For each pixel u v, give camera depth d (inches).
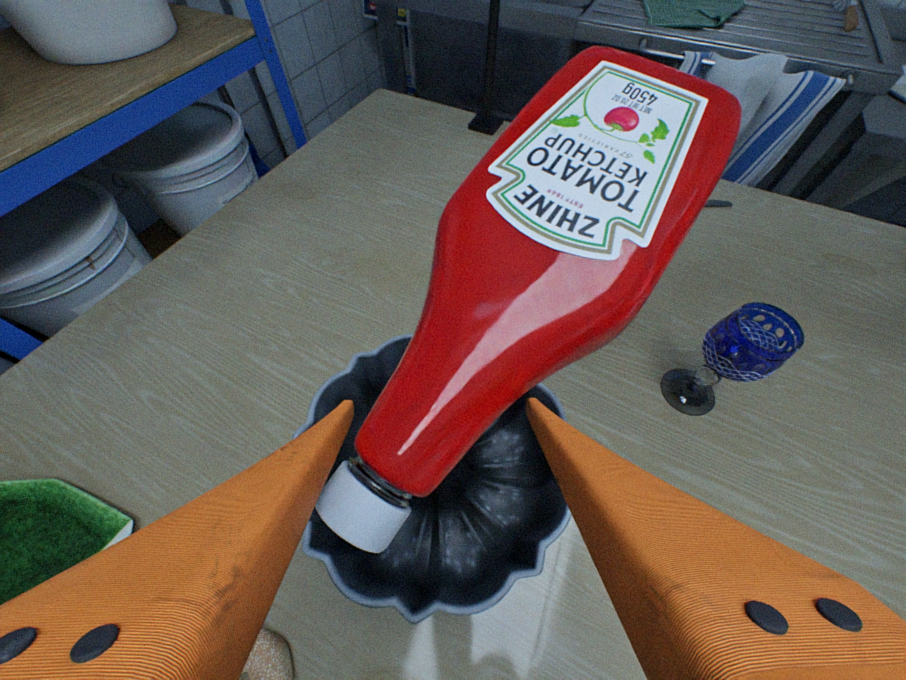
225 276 22.60
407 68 65.43
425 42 41.45
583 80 5.58
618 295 4.58
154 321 20.80
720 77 29.44
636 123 5.23
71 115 20.48
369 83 65.90
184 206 31.88
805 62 29.11
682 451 17.12
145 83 22.52
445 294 4.94
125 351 19.75
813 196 35.99
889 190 50.87
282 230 24.80
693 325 20.90
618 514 2.82
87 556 14.33
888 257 23.84
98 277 26.00
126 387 18.64
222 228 24.86
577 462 3.60
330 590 14.20
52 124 19.98
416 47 42.29
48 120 20.19
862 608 2.00
